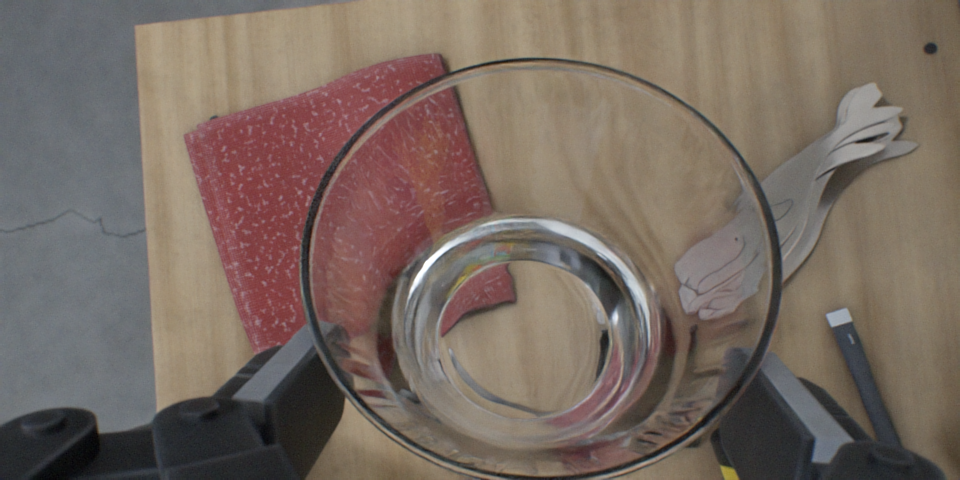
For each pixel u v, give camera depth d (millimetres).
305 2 1346
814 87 399
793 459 98
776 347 392
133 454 92
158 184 425
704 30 405
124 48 1370
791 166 387
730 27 404
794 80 400
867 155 381
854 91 395
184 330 419
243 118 415
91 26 1378
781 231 378
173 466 81
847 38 399
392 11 420
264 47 425
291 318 407
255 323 409
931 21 396
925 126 393
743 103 401
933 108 393
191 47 429
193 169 418
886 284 389
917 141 392
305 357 117
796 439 98
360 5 422
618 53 408
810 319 391
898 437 384
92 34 1376
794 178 384
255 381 107
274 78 424
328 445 408
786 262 381
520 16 414
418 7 419
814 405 105
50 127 1372
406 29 419
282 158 412
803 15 401
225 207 413
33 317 1351
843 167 390
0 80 1386
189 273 420
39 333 1348
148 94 429
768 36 402
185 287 420
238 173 414
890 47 397
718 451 363
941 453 382
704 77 404
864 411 386
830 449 95
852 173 390
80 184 1360
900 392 385
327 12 423
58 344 1344
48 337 1346
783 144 398
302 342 124
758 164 398
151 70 430
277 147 413
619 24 409
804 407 104
